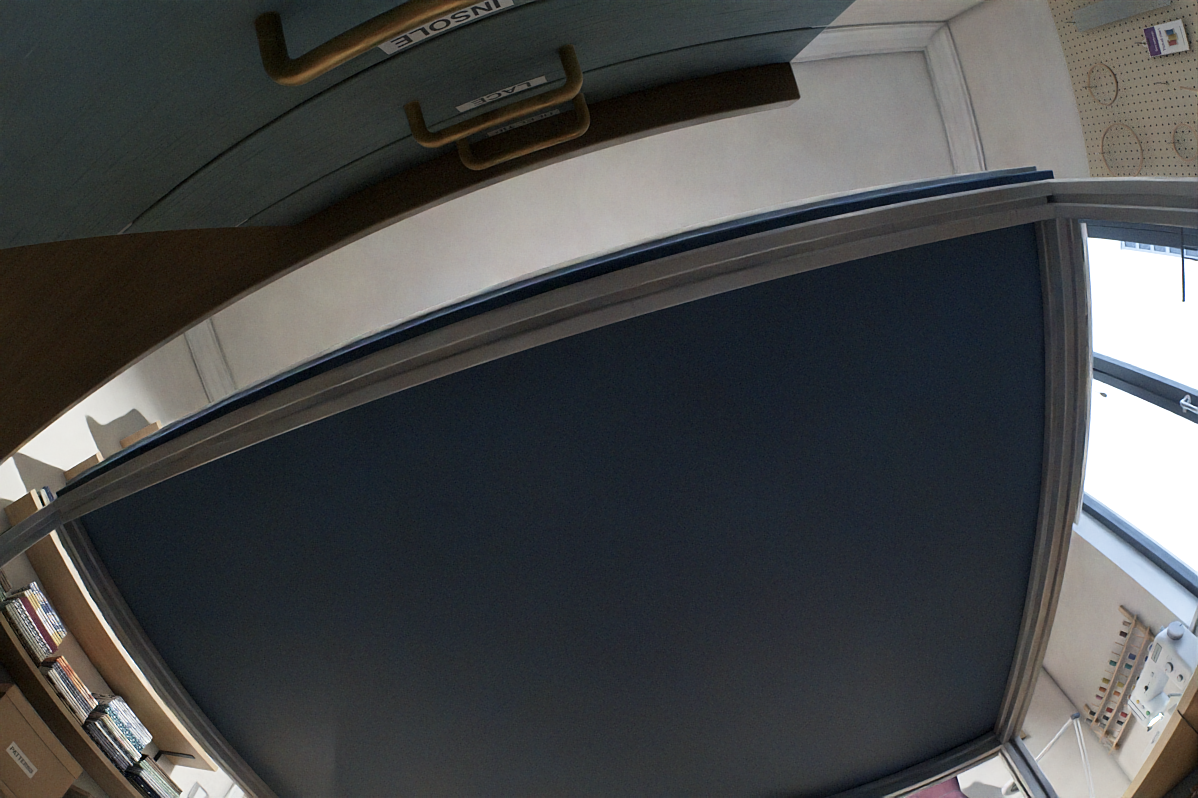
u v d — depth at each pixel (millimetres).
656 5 254
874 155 1982
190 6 107
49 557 1033
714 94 446
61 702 847
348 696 639
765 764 677
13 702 687
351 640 601
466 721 644
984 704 658
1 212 127
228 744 710
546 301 428
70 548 541
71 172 147
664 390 492
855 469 517
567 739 652
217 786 1515
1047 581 530
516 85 335
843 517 535
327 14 158
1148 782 773
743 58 397
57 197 156
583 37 280
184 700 662
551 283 461
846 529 540
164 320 515
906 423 500
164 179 220
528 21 236
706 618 578
